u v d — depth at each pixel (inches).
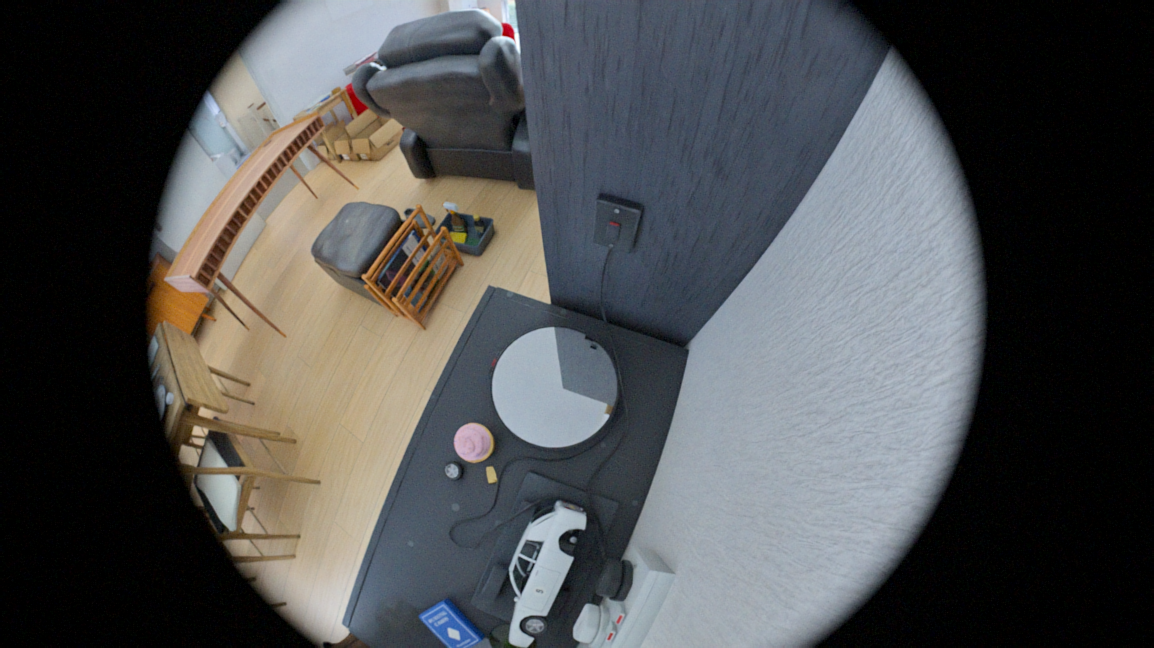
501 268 59.86
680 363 19.52
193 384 21.04
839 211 5.89
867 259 4.54
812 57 4.26
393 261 48.35
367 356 51.20
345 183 80.08
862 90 4.06
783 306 8.55
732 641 3.23
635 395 18.63
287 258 65.49
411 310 53.07
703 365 15.78
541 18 6.28
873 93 3.80
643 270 15.87
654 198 11.47
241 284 62.25
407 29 33.03
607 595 8.04
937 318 2.35
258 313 45.09
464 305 56.10
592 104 8.74
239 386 46.24
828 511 3.40
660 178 10.49
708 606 4.86
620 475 16.27
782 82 5.36
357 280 45.57
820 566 2.76
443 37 32.51
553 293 22.05
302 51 56.03
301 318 55.52
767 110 6.35
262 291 60.19
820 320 6.16
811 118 5.74
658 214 12.13
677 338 20.90
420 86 39.32
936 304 2.41
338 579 29.42
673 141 8.88
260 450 39.58
